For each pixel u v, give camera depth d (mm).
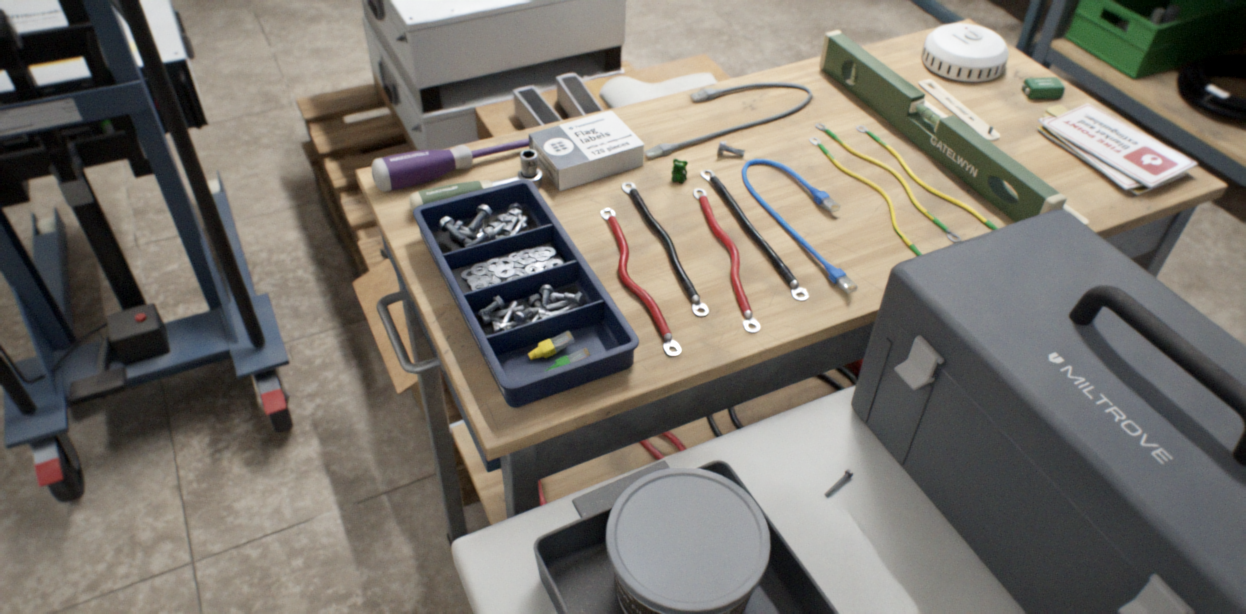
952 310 740
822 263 955
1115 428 657
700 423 1404
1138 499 616
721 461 800
